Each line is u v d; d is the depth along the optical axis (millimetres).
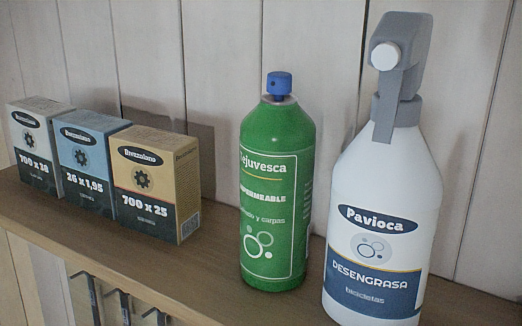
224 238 527
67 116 557
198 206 530
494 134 402
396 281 368
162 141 492
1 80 783
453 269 465
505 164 405
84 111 575
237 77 526
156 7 553
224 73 533
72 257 506
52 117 565
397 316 382
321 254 502
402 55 280
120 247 508
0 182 640
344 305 396
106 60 629
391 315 381
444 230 455
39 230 536
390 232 352
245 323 410
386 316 382
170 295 441
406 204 341
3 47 748
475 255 447
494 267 441
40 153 589
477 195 427
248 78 518
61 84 700
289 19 468
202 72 549
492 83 390
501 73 384
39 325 2139
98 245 511
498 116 396
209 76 546
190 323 432
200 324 424
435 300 439
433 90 417
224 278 464
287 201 406
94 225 547
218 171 588
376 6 419
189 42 544
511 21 368
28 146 600
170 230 508
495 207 422
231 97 539
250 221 423
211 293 444
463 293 449
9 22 717
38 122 568
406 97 327
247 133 395
